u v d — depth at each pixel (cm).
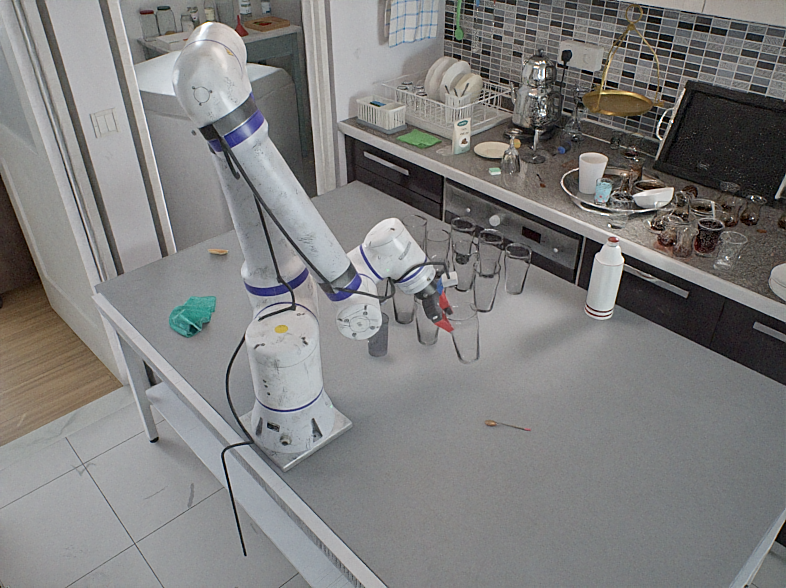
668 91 232.4
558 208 211.9
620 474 145.3
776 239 193.6
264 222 138.0
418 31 279.1
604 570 126.5
